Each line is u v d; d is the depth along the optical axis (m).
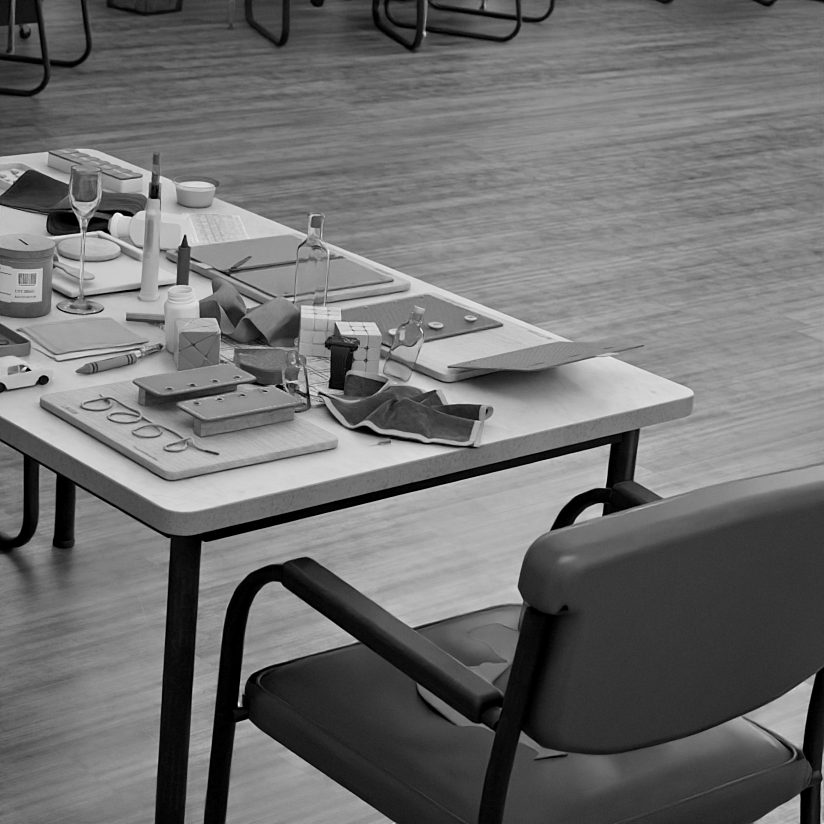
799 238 7.130
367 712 2.901
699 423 5.456
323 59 9.071
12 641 4.072
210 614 4.245
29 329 3.287
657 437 5.341
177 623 2.852
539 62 9.388
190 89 8.362
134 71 8.566
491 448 3.042
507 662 3.052
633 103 8.795
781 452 5.318
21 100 7.970
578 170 7.712
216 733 2.999
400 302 3.523
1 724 3.785
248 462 2.879
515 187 7.423
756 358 5.962
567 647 2.518
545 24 10.207
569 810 2.724
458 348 3.351
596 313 6.211
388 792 2.789
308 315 3.277
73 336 3.268
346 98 8.445
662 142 8.213
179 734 2.902
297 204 6.997
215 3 9.998
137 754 3.730
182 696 2.885
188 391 2.999
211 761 3.016
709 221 7.230
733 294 6.493
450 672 2.622
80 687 3.931
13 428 2.955
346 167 7.479
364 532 4.667
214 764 3.015
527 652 2.515
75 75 8.416
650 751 2.855
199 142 7.624
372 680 2.977
